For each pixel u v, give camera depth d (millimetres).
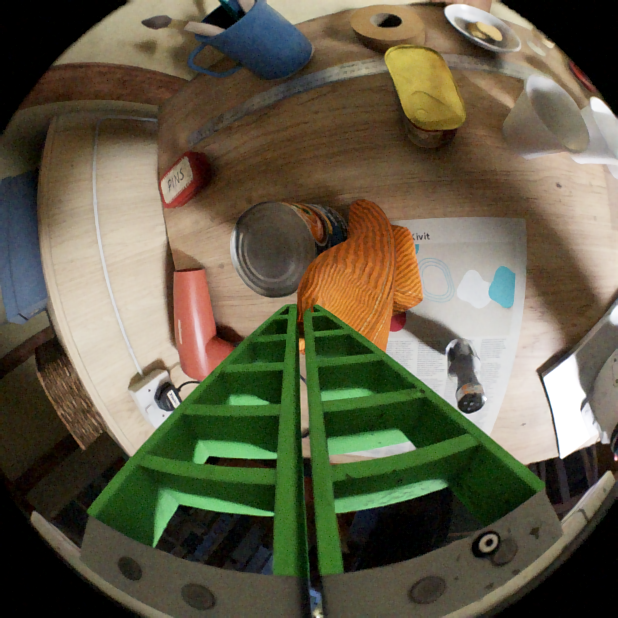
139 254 380
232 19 117
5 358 384
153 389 364
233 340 429
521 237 203
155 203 401
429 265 263
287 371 56
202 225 366
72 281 250
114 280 331
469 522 677
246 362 69
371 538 1774
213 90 265
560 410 218
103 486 653
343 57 191
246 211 203
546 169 153
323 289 101
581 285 174
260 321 388
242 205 326
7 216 114
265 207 196
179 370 466
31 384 545
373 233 168
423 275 270
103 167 268
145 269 395
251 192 313
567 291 189
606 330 151
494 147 178
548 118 97
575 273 176
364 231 184
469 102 165
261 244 211
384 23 135
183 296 355
